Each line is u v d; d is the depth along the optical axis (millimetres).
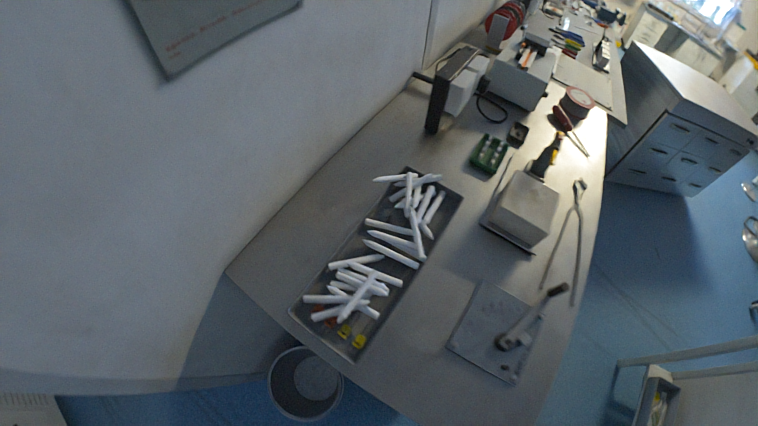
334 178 619
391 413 1002
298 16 348
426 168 643
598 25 1426
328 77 488
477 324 448
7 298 138
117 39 171
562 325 450
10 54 94
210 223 409
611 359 1081
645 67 1214
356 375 407
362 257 501
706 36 2391
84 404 801
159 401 914
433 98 624
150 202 290
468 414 372
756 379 433
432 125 689
